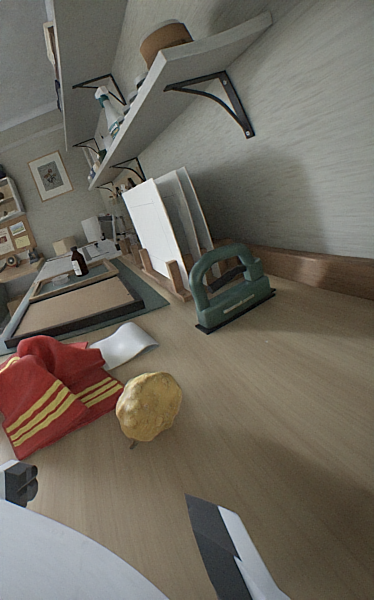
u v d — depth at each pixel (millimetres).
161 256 601
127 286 631
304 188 286
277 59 261
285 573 117
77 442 236
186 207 462
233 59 309
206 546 57
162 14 419
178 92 409
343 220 257
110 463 192
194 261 496
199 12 335
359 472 138
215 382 232
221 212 554
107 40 666
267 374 204
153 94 393
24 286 2637
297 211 309
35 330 584
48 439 243
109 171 1210
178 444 181
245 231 472
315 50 232
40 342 418
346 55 218
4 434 286
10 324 751
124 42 652
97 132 1584
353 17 213
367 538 123
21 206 2505
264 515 129
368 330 213
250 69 297
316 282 290
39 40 1445
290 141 282
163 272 632
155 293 564
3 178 2376
